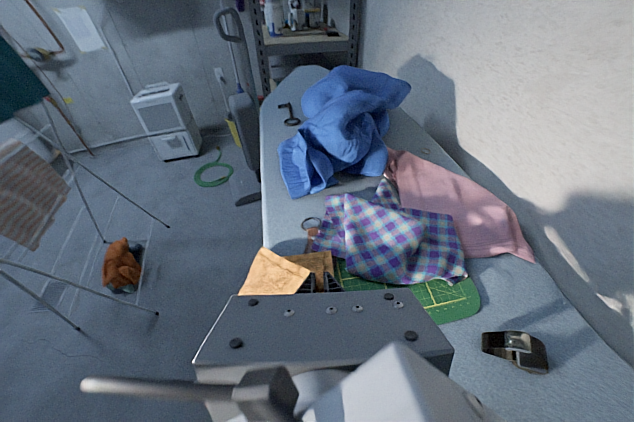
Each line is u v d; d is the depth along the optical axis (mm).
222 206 1586
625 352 225
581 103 236
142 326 1037
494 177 404
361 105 337
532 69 287
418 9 507
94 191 1762
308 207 353
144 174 1881
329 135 335
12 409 783
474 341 216
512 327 220
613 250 225
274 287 239
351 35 885
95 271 1243
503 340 188
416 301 130
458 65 434
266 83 978
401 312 121
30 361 894
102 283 1111
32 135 1681
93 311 1075
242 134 1291
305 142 344
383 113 446
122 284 1134
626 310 219
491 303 241
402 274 251
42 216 765
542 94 281
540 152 304
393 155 415
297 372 92
